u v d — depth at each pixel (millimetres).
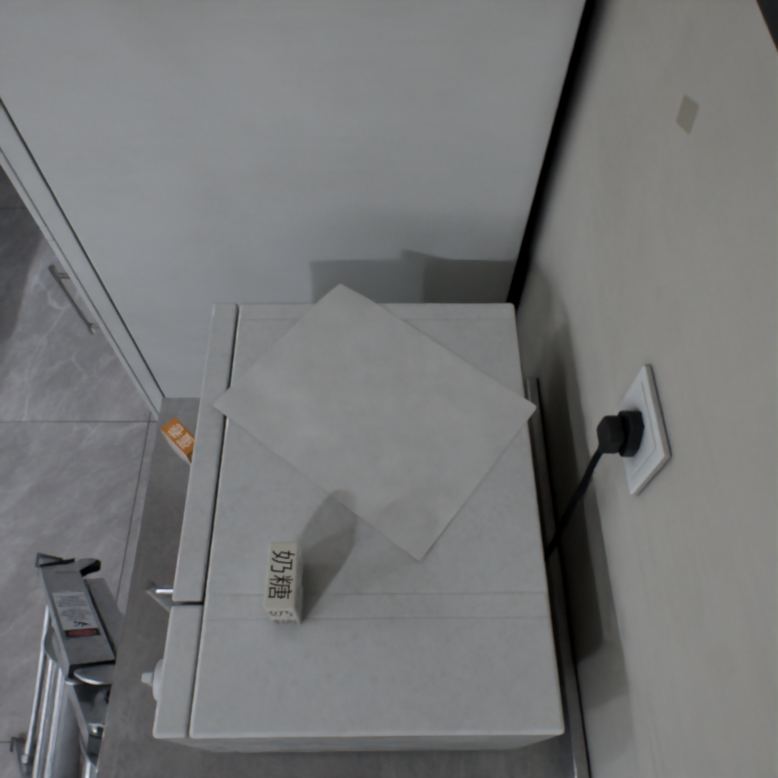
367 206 966
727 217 477
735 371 466
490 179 926
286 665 638
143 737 850
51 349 2117
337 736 614
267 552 688
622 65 682
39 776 1241
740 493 460
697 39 524
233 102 820
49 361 2096
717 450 491
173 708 621
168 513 987
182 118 839
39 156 888
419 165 904
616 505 698
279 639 648
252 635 650
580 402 820
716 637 494
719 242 488
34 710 1521
